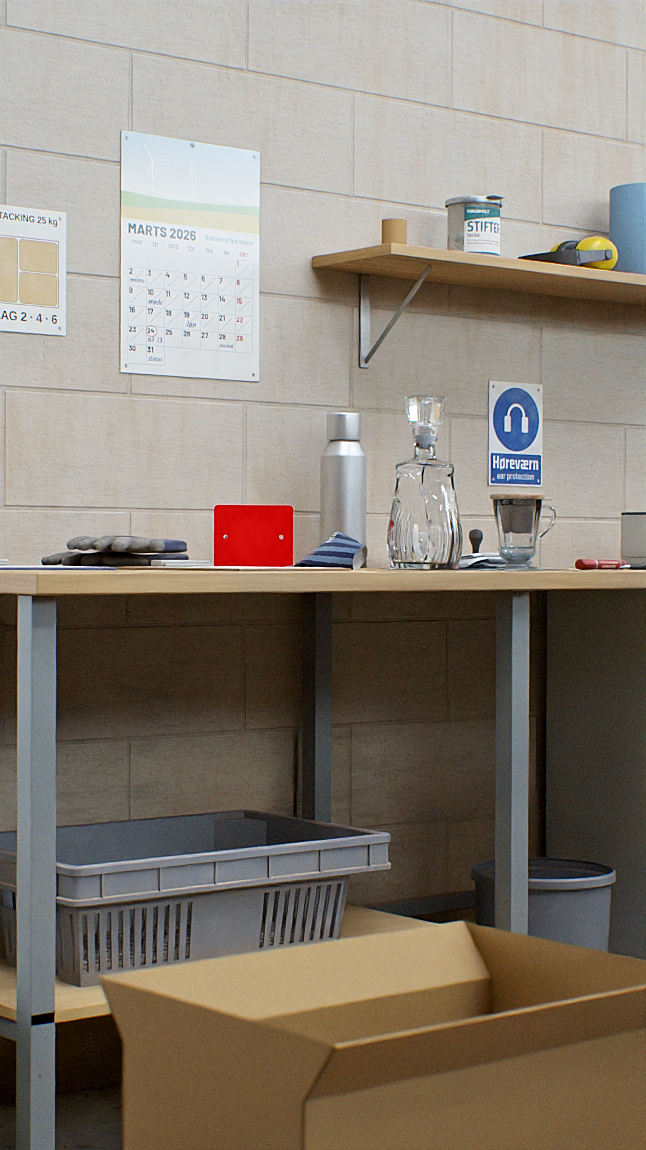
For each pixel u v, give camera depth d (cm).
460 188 404.7
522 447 415.7
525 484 416.4
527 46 415.7
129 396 356.9
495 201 387.9
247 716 373.7
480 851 410.2
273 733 377.4
